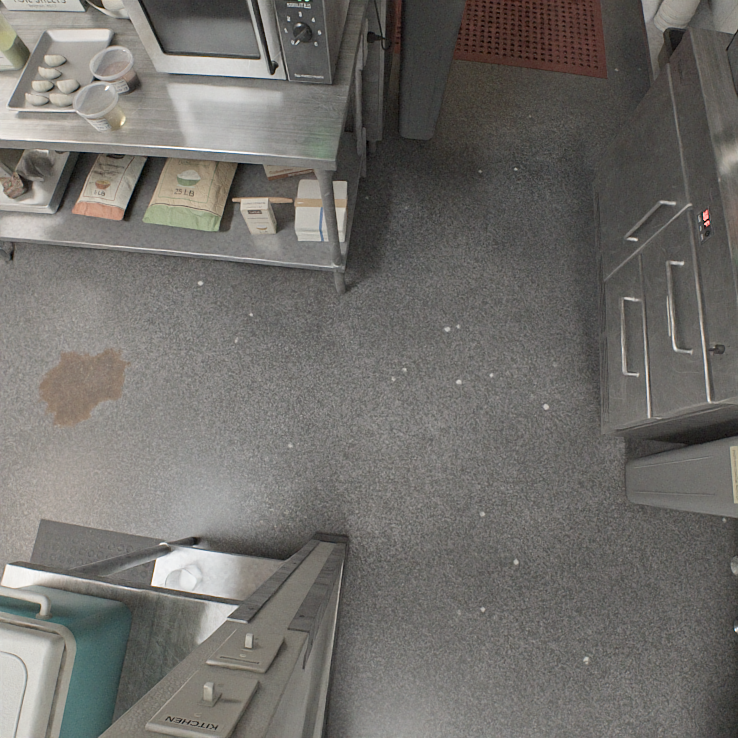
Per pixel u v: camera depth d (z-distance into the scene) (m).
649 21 2.121
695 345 1.130
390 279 1.994
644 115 1.488
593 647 1.575
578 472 1.754
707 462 1.269
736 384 0.969
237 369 1.880
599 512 1.710
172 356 1.897
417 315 1.945
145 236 1.769
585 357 1.889
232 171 1.776
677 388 1.184
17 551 1.673
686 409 1.146
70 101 1.146
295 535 1.693
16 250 2.052
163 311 1.956
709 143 1.130
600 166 1.814
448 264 2.015
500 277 1.996
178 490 1.741
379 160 2.178
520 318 1.940
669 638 1.578
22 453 1.781
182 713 0.352
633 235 1.501
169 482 1.750
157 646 0.796
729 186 1.077
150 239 1.765
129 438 1.799
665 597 1.619
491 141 2.211
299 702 0.610
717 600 1.612
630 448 1.779
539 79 2.333
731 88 1.173
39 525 1.701
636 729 1.494
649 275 1.380
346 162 1.863
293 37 1.025
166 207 1.701
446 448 1.784
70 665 0.612
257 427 1.811
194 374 1.874
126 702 0.768
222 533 1.696
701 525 1.691
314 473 1.759
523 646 1.579
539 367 1.877
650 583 1.634
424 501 1.727
